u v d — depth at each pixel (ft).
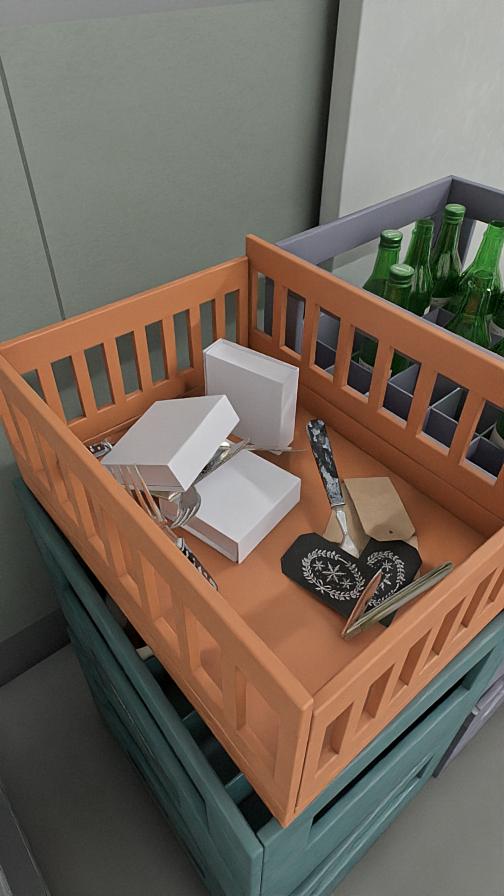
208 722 1.455
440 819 3.010
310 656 1.576
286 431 2.104
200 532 1.863
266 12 2.261
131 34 2.000
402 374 2.479
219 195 2.567
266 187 2.708
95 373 2.662
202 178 2.468
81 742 3.260
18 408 1.577
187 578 1.069
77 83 1.974
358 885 2.813
